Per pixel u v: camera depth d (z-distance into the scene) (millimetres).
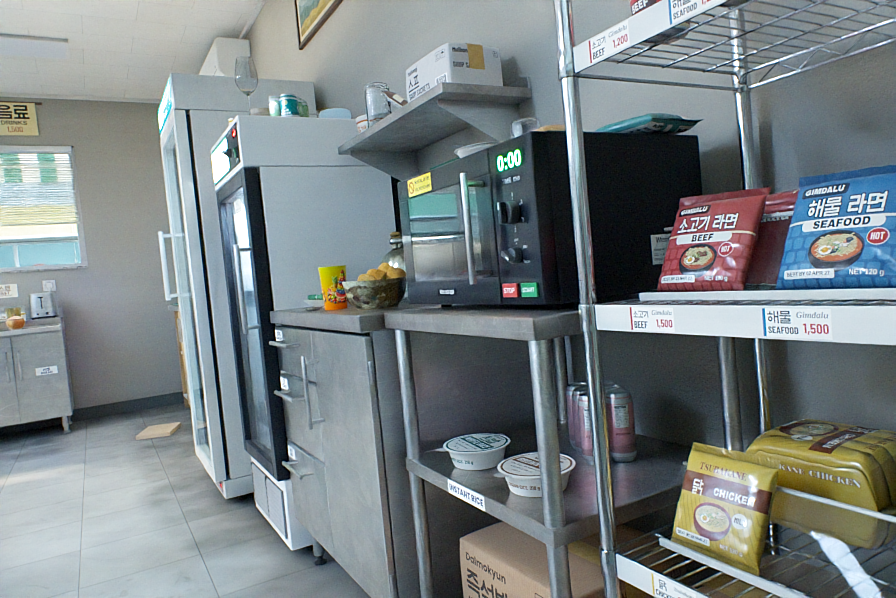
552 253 1025
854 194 728
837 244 723
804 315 668
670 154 1160
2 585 2286
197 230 2849
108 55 4563
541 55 1692
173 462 3749
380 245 2447
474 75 1712
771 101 1151
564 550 1007
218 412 2888
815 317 658
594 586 1161
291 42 3520
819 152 1087
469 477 1283
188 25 4181
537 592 1191
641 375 1499
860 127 1026
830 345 1105
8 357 4683
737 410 1219
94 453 4159
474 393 1611
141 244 5620
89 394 5414
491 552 1338
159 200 5695
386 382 1492
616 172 1094
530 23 1717
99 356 5453
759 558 869
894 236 677
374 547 1552
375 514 1522
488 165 1117
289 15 3501
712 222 890
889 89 984
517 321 1000
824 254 732
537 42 1700
